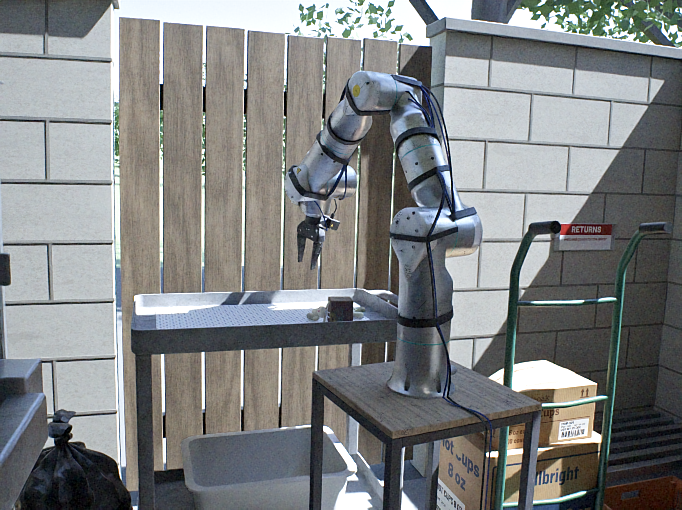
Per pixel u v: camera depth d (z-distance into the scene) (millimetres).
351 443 2211
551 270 2593
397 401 1352
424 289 1360
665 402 2804
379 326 1721
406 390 1398
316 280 2343
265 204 2247
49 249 2002
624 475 2222
